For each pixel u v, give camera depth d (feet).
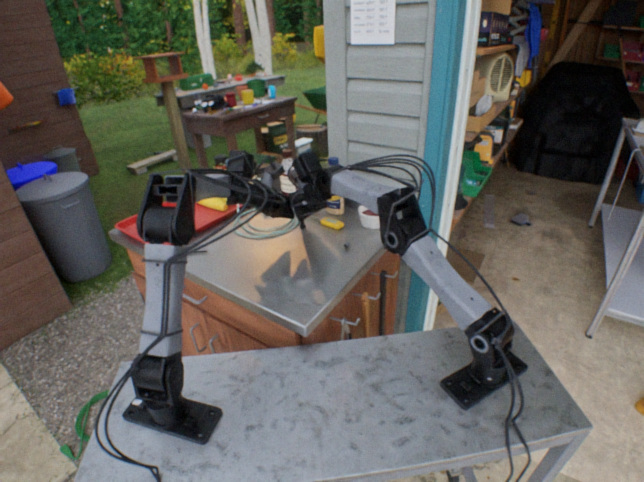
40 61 11.740
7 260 5.974
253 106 10.655
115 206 11.719
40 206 6.866
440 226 4.024
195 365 2.515
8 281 6.067
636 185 11.405
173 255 1.926
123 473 1.850
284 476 1.841
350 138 3.952
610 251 6.952
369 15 3.182
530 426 1.995
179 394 2.030
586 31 11.616
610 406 4.811
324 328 2.991
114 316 7.018
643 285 5.967
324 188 2.912
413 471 1.907
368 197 2.498
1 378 5.648
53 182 7.215
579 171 11.739
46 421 4.975
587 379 5.256
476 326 2.128
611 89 10.379
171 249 1.942
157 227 1.933
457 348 2.552
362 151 3.953
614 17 10.238
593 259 8.009
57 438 4.745
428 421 2.079
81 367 5.892
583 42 11.820
